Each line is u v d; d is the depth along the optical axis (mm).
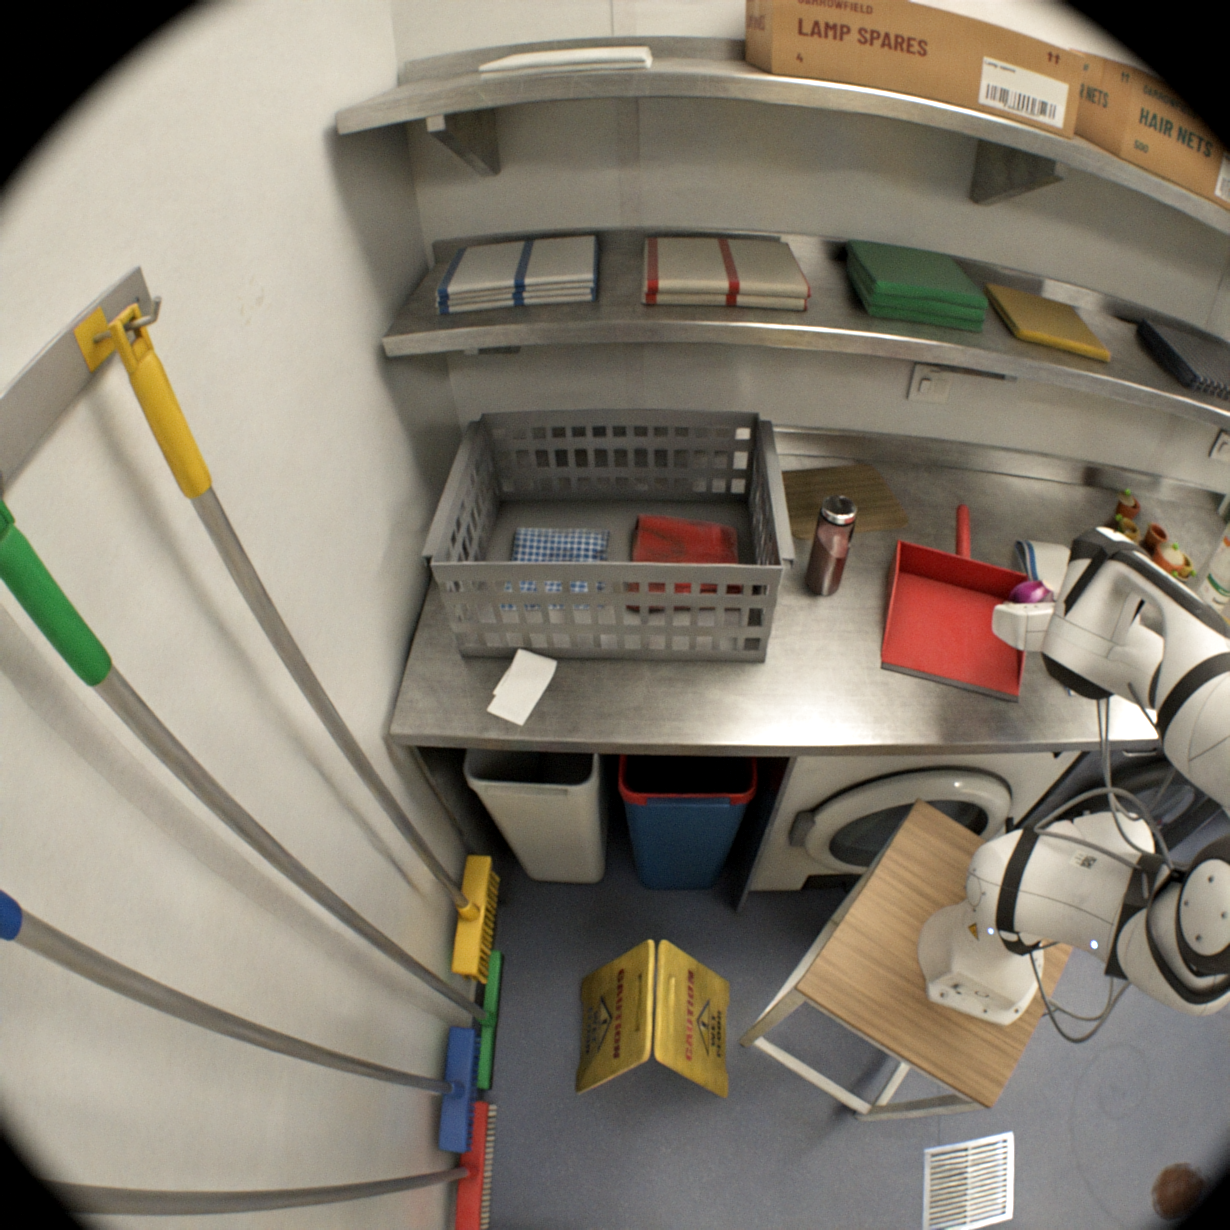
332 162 667
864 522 1237
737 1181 1294
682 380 1267
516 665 1053
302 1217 591
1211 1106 1159
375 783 854
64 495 368
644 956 1103
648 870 1623
